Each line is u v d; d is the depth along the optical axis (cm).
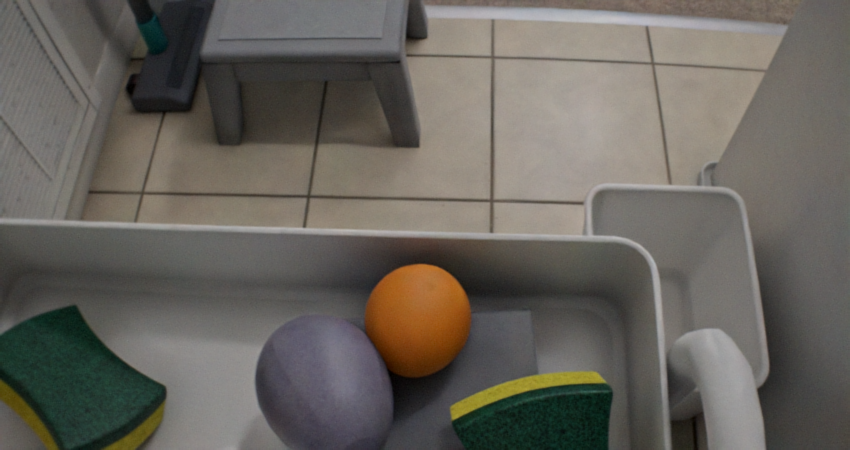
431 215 118.9
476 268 36.8
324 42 108.0
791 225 86.4
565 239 33.8
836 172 74.3
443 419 33.8
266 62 109.3
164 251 36.4
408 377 34.7
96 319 39.3
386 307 31.4
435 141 125.7
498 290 39.3
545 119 127.8
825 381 74.5
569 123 127.4
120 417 32.4
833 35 74.1
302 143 125.7
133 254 37.0
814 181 79.9
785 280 87.6
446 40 136.5
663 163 123.4
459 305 32.0
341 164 123.6
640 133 126.4
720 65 134.0
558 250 34.7
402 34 109.6
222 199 120.5
